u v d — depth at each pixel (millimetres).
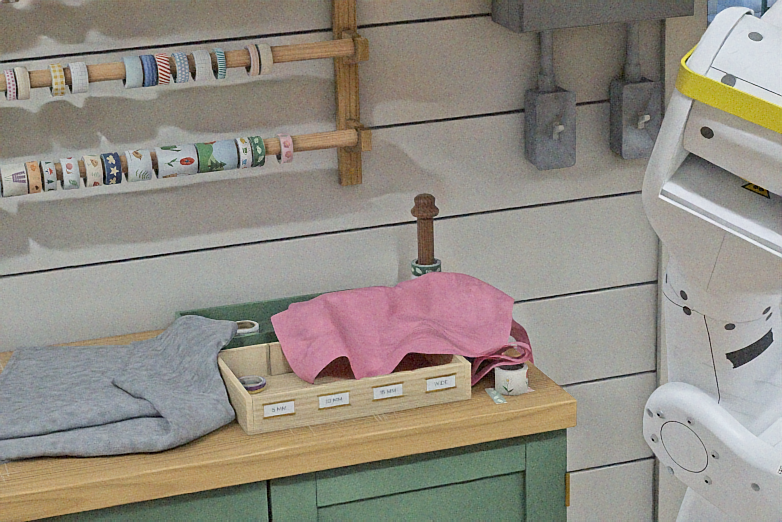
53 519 2181
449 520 2364
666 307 1440
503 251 2760
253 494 2257
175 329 2509
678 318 1427
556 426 2339
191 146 2485
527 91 2693
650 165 1348
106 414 2269
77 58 2476
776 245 1326
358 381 2291
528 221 2760
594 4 2587
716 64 1300
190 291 2618
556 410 2333
